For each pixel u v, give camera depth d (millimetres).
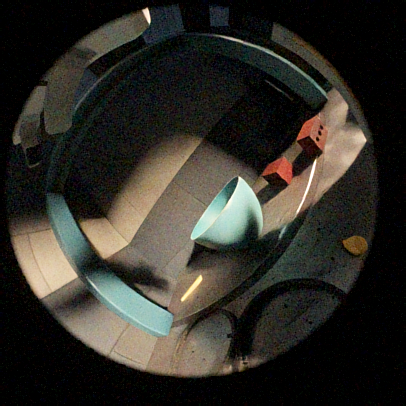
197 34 111
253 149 427
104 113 534
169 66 497
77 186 451
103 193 499
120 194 484
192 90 466
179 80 479
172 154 462
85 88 531
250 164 428
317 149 115
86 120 190
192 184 450
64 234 145
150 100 490
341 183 54
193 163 452
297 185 161
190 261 440
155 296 284
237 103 439
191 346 52
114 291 143
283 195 195
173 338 83
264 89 421
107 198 494
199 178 448
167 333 100
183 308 177
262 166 422
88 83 510
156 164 468
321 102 95
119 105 518
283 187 210
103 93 172
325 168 93
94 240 317
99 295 111
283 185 213
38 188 162
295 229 116
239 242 165
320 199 89
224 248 177
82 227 309
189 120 460
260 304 71
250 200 168
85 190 499
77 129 177
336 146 67
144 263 424
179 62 491
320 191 94
